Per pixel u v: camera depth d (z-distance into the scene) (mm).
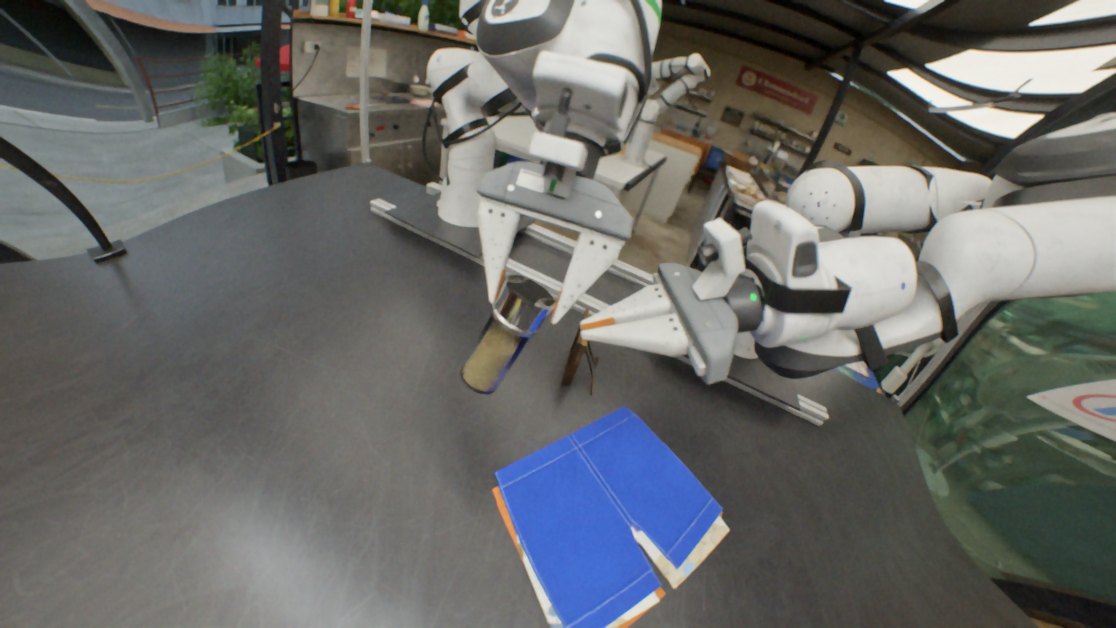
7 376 270
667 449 462
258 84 1685
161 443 271
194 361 374
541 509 359
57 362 289
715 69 6349
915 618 284
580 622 270
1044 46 1854
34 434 238
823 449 528
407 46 2472
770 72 5905
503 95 632
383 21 2027
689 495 409
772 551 363
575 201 275
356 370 453
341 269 621
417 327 552
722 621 287
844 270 243
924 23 2011
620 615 281
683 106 6782
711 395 586
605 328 290
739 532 382
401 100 2471
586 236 283
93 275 401
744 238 252
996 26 1850
